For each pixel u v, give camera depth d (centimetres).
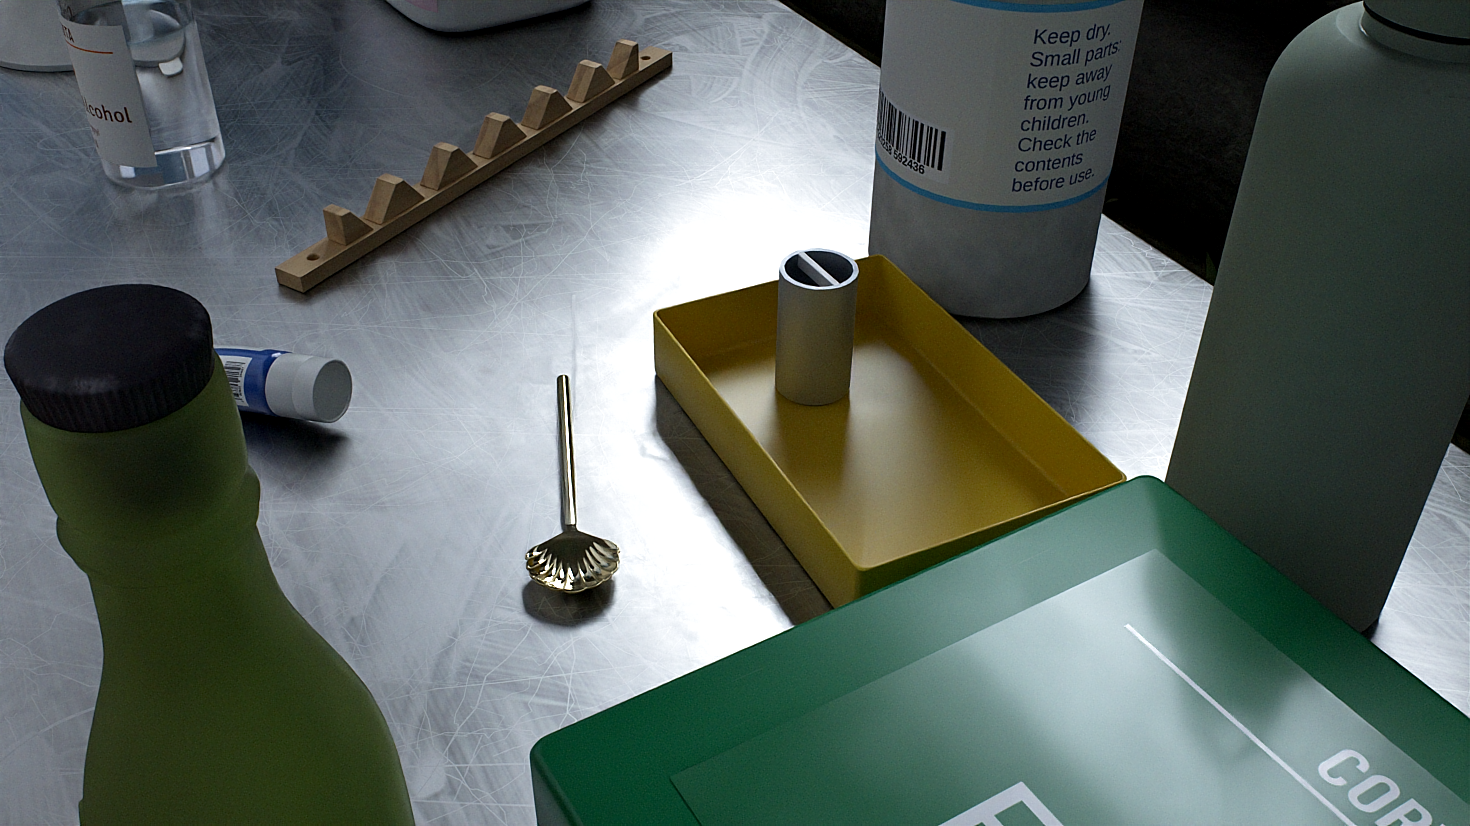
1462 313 39.2
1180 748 33.2
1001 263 61.2
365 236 66.4
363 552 50.5
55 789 42.2
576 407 57.5
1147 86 104.8
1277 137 39.3
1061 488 53.5
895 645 35.7
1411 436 41.7
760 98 81.0
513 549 50.8
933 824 31.4
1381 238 37.9
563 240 68.0
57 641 46.9
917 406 57.7
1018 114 56.9
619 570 50.0
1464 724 34.0
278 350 55.9
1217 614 36.7
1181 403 58.4
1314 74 38.1
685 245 67.9
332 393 55.1
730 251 67.5
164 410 21.6
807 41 87.7
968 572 37.9
